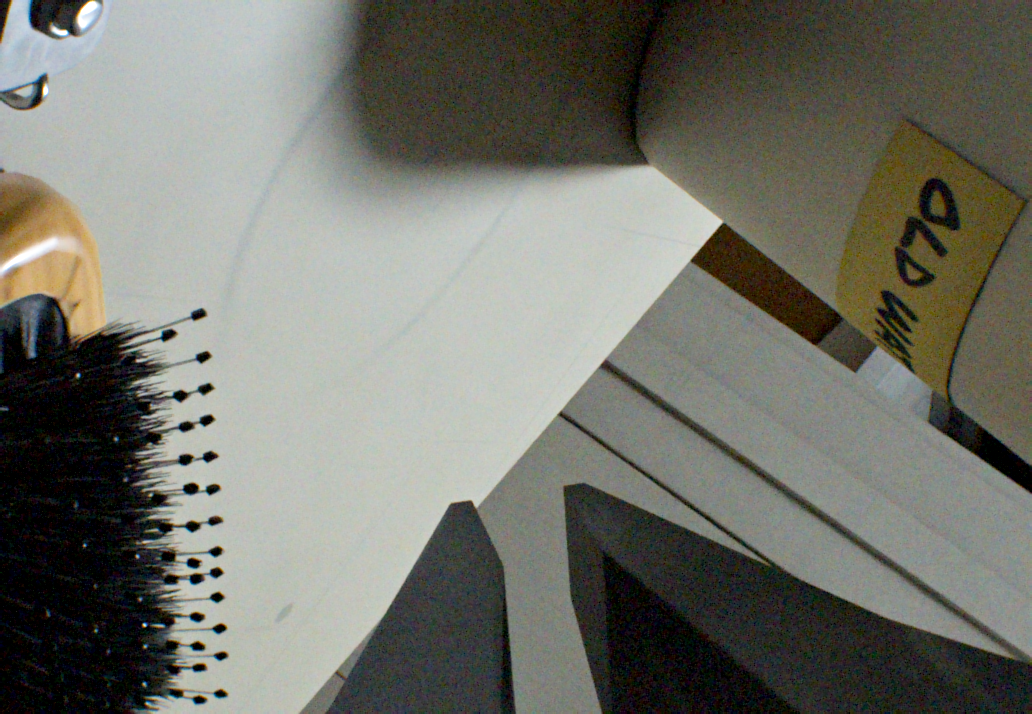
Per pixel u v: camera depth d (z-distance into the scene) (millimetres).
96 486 310
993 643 1730
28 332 299
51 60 229
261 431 404
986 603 1729
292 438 415
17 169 303
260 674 466
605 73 431
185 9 312
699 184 451
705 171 444
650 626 170
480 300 446
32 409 306
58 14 223
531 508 1747
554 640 1714
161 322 356
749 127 430
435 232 413
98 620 330
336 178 373
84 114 308
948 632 1735
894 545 1751
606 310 501
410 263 412
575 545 190
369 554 475
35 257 292
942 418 2192
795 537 1771
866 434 1795
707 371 1823
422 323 431
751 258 2214
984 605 1729
